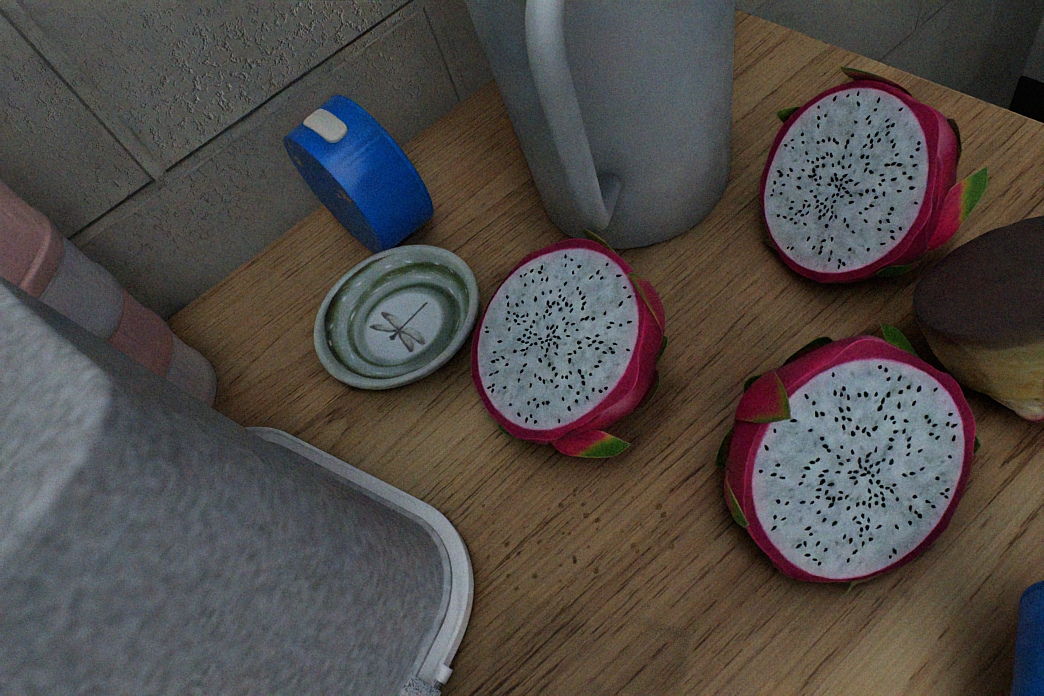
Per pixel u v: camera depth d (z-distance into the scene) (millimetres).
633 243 412
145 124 420
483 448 372
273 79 451
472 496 359
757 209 411
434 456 377
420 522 334
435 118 542
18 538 157
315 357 434
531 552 336
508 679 309
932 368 268
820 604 295
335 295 427
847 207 345
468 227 461
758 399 266
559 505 345
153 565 187
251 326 462
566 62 263
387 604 275
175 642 197
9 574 157
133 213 444
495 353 347
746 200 417
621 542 328
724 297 385
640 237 407
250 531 212
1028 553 286
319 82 470
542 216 450
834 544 278
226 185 471
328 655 251
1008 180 380
